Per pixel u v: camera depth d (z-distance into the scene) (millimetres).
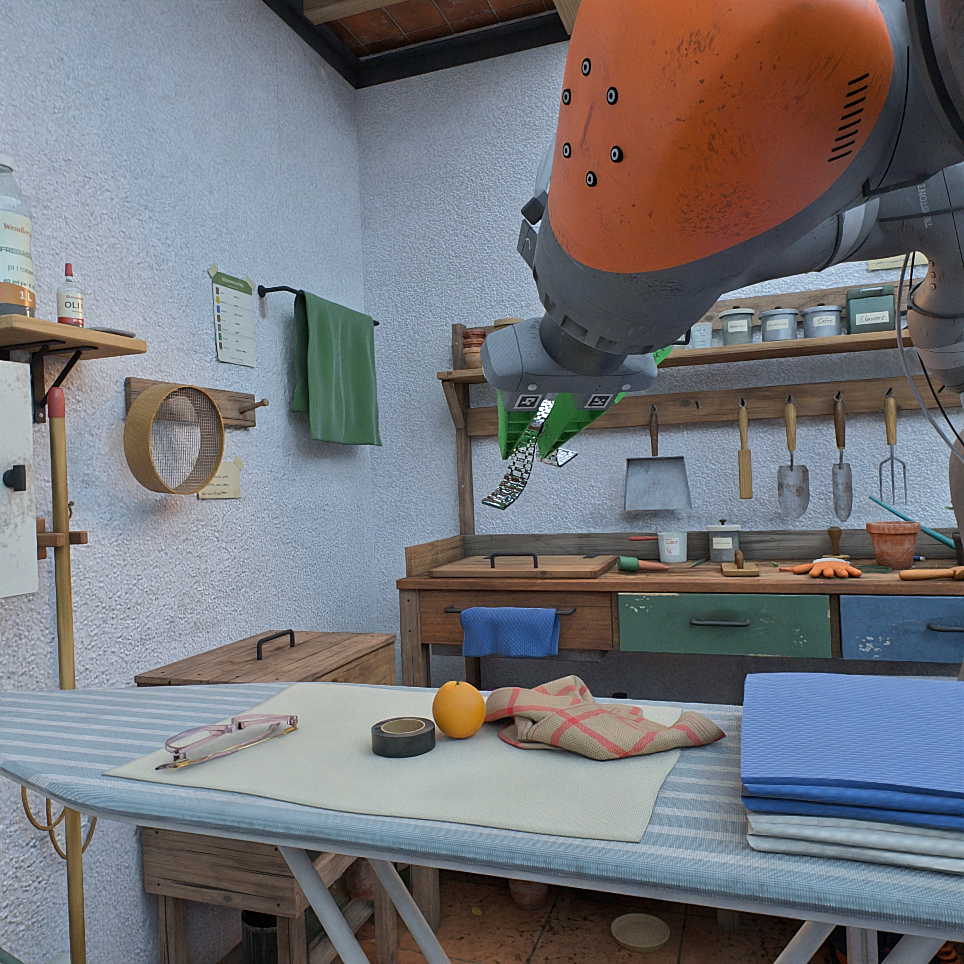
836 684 695
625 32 288
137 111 1585
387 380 2467
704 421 2097
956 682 690
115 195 1520
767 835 490
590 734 658
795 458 2064
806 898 445
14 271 1183
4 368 1106
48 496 1349
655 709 784
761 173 297
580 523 2263
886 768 499
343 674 1567
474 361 2206
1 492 1094
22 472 1097
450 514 2401
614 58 296
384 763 666
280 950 1409
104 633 1453
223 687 946
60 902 1340
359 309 2461
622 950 1814
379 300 2474
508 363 466
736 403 2068
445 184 2393
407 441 2446
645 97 289
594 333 404
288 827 562
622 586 1714
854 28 273
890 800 469
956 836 457
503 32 2300
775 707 639
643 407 2151
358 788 613
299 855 704
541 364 462
